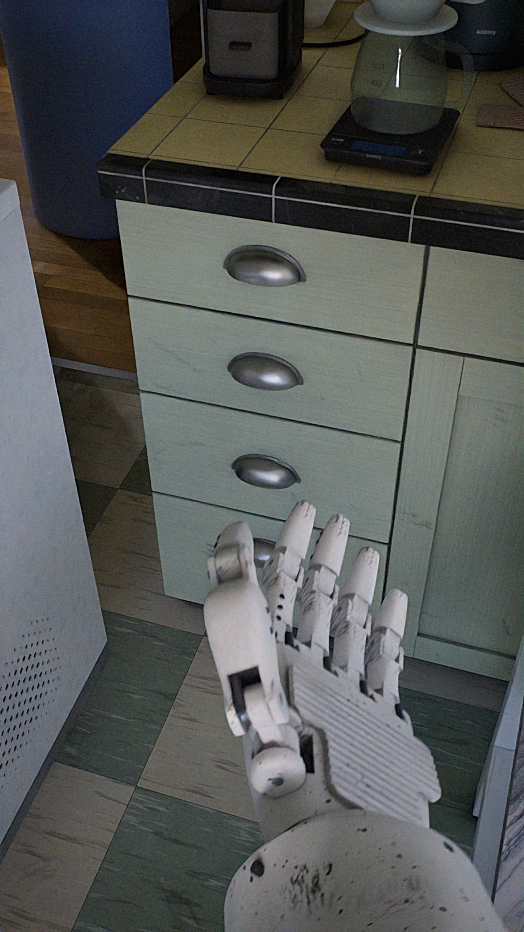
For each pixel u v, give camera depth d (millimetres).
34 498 1160
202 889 1353
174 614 1721
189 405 1302
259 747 303
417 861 254
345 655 395
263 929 261
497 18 1213
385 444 1238
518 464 1201
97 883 1360
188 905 1336
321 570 419
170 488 1430
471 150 1066
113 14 2337
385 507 1315
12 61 2475
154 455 1392
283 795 299
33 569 1197
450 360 1119
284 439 1288
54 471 1200
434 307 1078
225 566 326
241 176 1019
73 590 1337
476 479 1240
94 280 2571
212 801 1452
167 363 1262
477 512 1278
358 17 988
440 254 1031
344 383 1191
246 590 308
